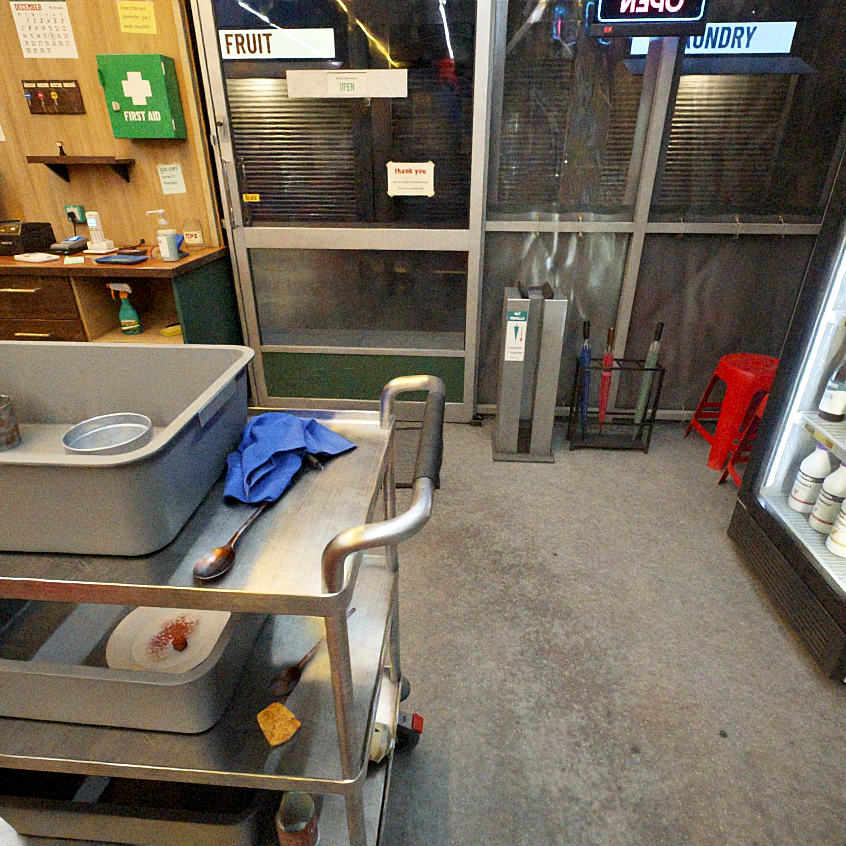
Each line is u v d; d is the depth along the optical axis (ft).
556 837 3.781
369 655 3.009
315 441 2.947
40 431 3.055
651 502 7.383
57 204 8.412
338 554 1.780
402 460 8.335
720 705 4.682
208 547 2.184
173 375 2.959
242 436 2.728
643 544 6.595
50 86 7.645
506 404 8.079
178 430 2.044
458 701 4.714
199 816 2.816
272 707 2.709
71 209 8.305
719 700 4.724
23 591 1.948
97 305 7.713
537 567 6.230
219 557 2.110
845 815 3.908
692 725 4.519
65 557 2.130
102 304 7.818
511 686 4.846
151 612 3.225
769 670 4.997
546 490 7.641
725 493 7.578
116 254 7.848
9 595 1.963
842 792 4.048
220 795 3.355
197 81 7.526
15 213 8.523
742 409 7.763
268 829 3.199
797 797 4.016
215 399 2.344
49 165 7.827
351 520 2.344
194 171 8.045
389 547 3.494
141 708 2.504
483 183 7.884
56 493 1.965
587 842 3.754
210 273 8.103
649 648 5.217
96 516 2.016
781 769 4.198
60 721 2.660
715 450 8.094
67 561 2.109
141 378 2.976
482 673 4.967
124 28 7.297
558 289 7.882
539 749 4.337
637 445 8.525
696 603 5.736
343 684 2.070
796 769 4.198
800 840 3.766
